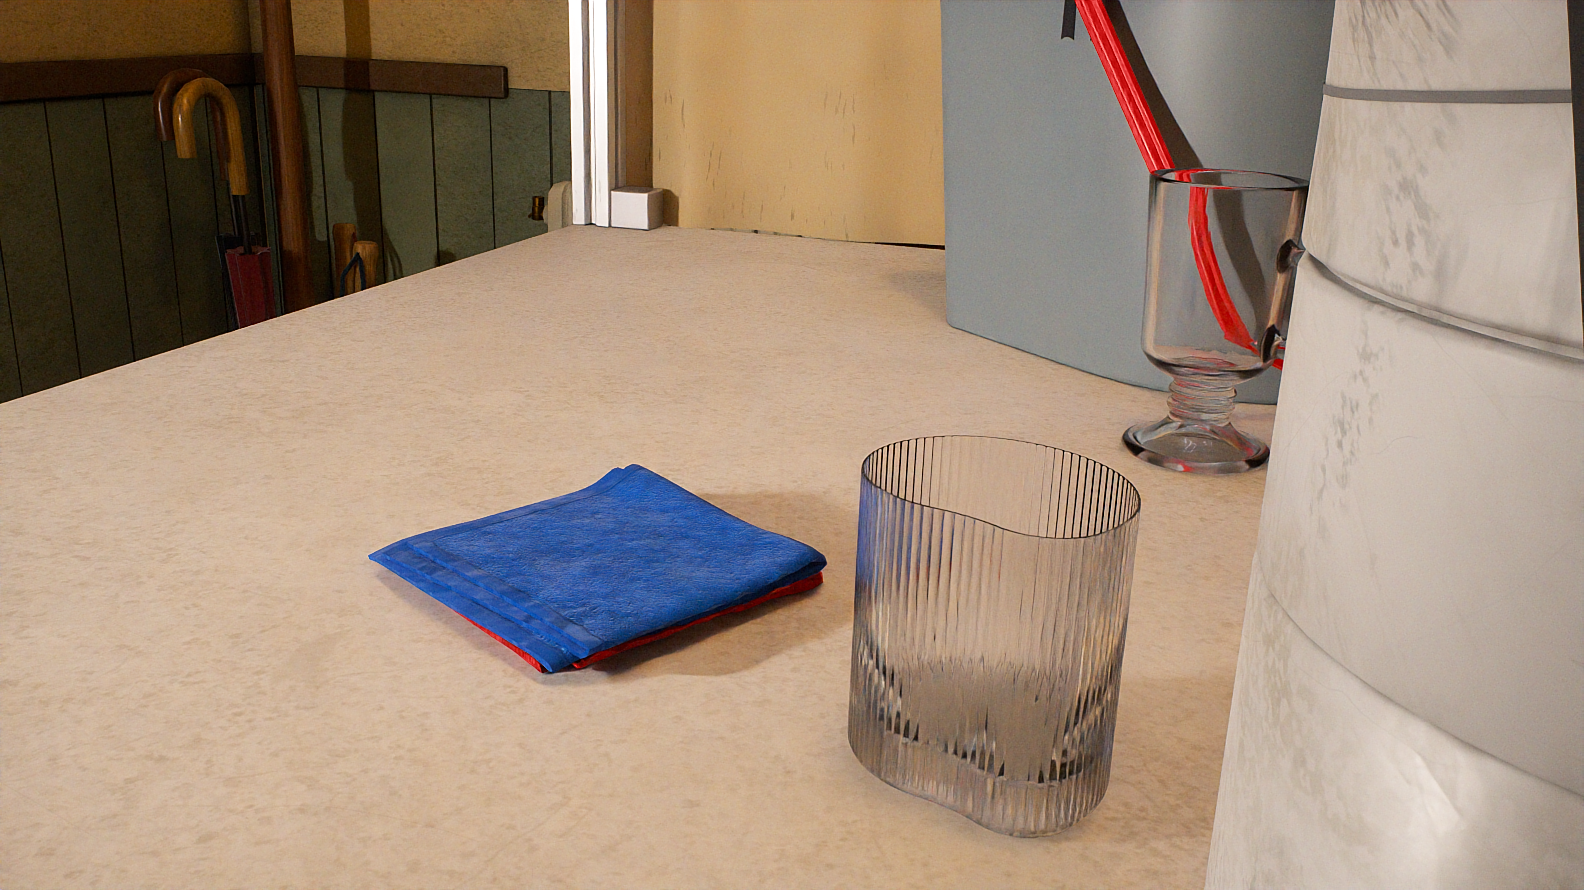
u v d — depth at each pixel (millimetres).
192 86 1673
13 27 1675
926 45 1240
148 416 717
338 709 436
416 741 420
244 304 1821
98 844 365
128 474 633
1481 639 101
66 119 1768
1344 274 113
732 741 426
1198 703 459
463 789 395
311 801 387
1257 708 130
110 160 1847
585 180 1319
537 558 518
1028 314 898
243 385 776
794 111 1288
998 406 786
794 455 691
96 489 614
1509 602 98
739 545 536
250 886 350
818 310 1009
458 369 823
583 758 413
